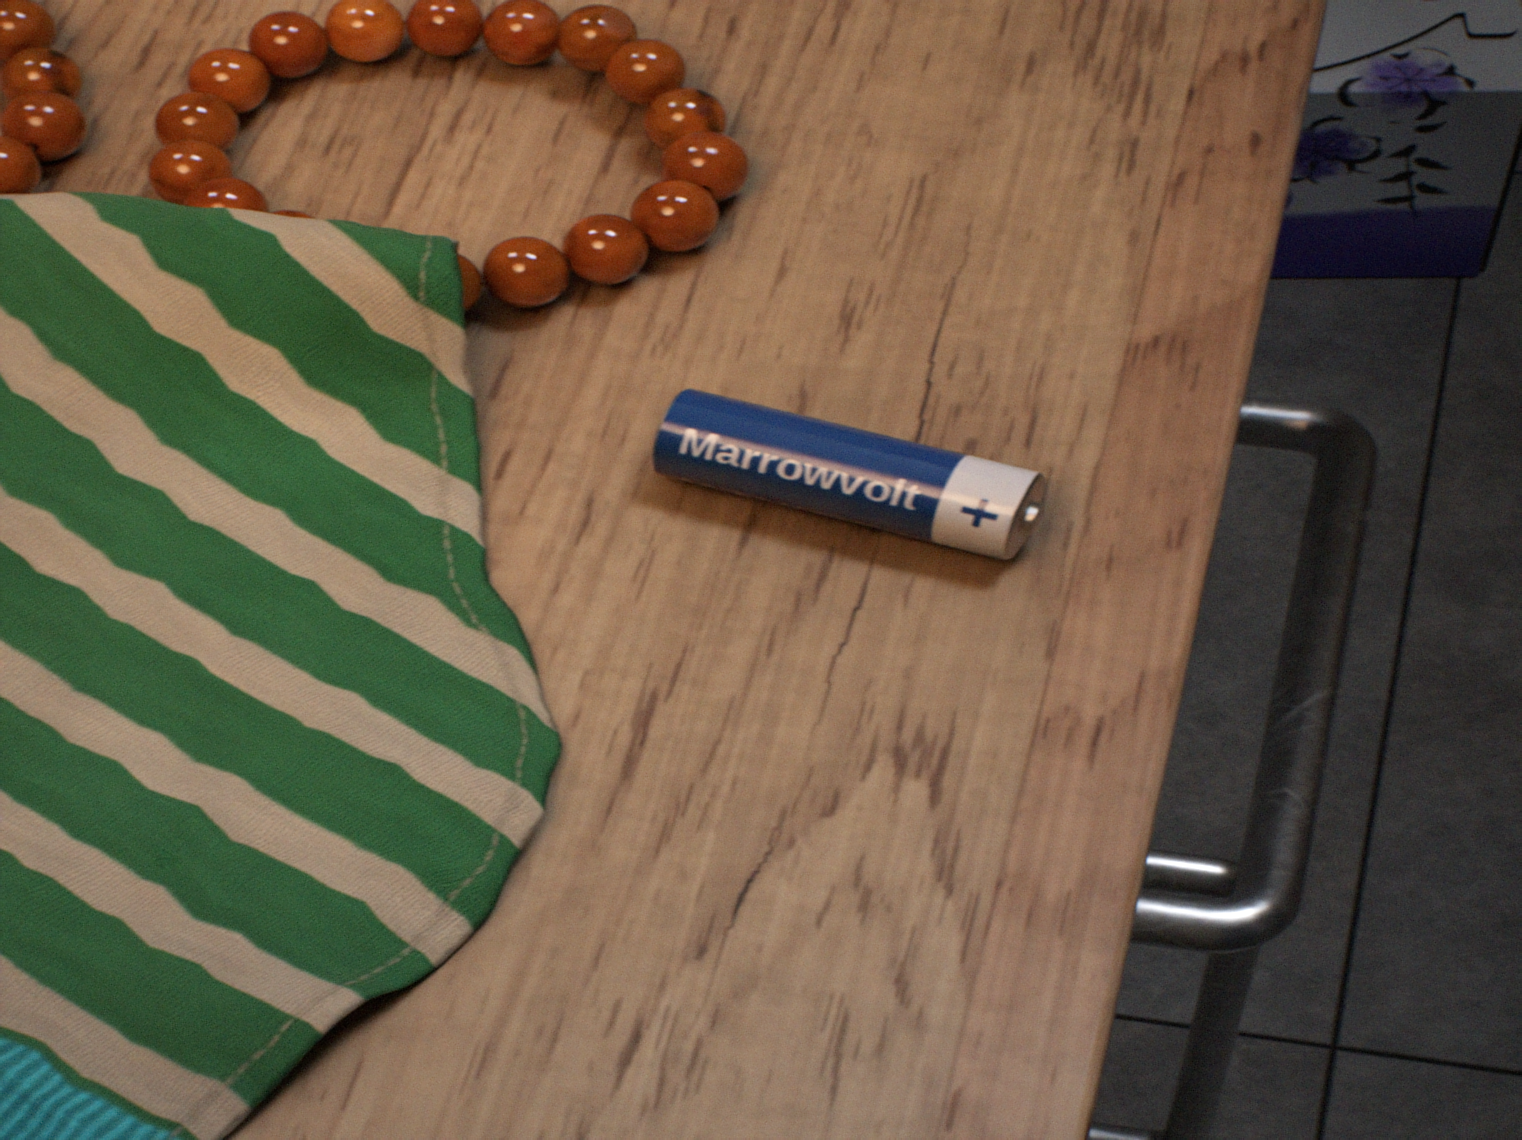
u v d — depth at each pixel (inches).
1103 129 20.82
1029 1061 16.69
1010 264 20.13
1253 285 19.94
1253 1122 55.86
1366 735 60.73
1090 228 20.29
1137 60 21.20
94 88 21.41
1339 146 64.48
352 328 19.17
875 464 18.42
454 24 21.07
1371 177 65.21
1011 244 20.23
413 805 17.53
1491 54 63.63
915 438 19.29
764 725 18.05
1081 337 19.73
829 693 18.17
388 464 19.18
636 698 18.20
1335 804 59.81
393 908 17.20
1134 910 17.29
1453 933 58.02
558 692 18.24
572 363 19.76
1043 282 20.02
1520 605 62.44
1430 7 64.24
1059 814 17.61
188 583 18.70
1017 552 18.73
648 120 20.52
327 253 19.09
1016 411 19.39
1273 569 63.21
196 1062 16.67
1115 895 17.28
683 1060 16.77
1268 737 21.92
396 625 18.46
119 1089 16.69
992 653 18.29
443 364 19.23
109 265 19.42
